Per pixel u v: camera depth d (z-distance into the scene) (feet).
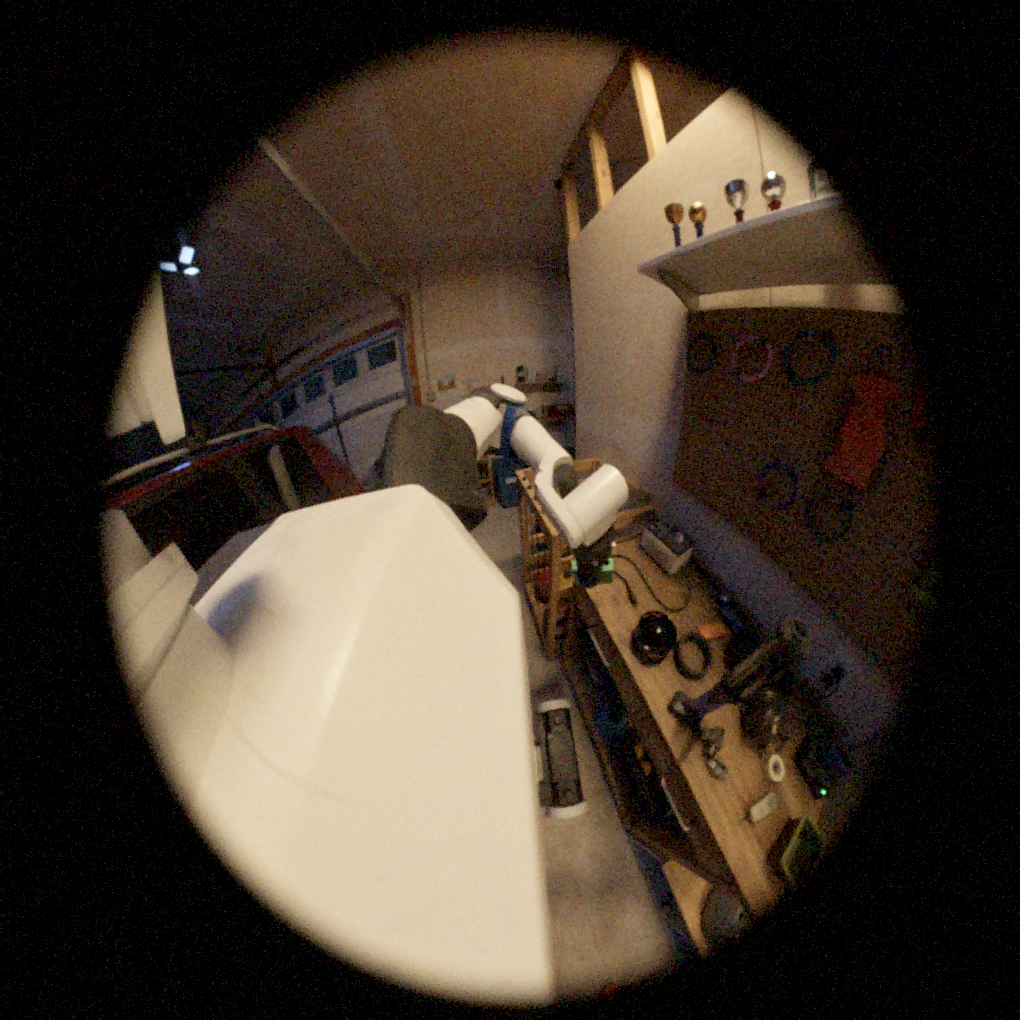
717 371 1.217
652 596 1.840
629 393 2.781
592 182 1.598
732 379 1.083
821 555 0.466
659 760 0.865
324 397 5.541
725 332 0.950
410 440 0.461
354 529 0.185
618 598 1.912
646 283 1.584
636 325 2.105
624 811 1.201
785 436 0.712
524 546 4.696
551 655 3.893
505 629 0.216
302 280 1.978
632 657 1.396
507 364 7.835
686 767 0.574
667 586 1.892
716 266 0.541
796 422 0.583
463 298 5.929
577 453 5.093
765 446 0.931
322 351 4.741
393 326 5.537
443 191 1.708
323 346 4.660
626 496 0.941
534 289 6.346
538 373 8.338
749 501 1.200
